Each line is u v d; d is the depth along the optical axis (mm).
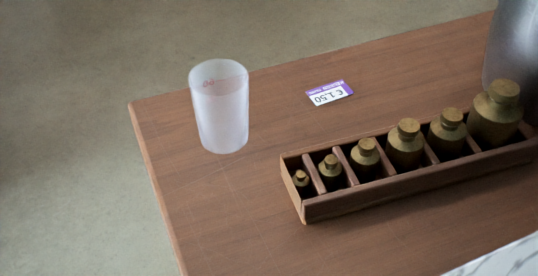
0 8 2210
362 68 586
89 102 1851
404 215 463
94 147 1719
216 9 2192
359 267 432
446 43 612
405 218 461
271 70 585
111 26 2125
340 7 2193
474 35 621
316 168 487
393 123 533
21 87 1903
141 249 1479
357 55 600
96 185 1622
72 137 1748
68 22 2145
